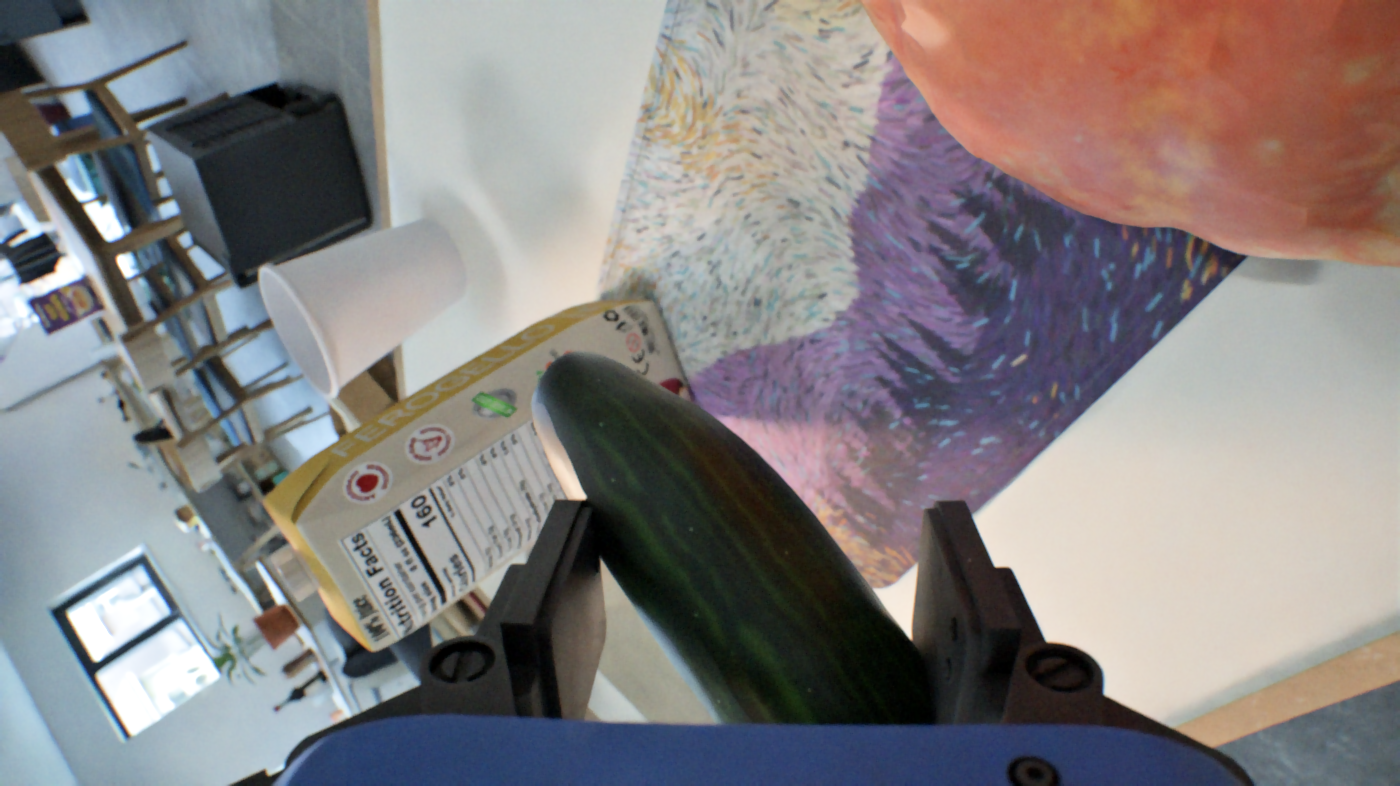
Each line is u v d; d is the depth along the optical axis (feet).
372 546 1.000
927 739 0.251
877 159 0.883
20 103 9.086
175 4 9.983
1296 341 0.666
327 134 7.834
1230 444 0.757
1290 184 0.370
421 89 1.481
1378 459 0.661
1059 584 1.009
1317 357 0.659
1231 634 0.857
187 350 14.178
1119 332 0.782
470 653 0.382
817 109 0.903
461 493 1.072
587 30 1.098
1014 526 1.015
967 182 0.820
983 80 0.445
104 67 14.730
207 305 10.967
